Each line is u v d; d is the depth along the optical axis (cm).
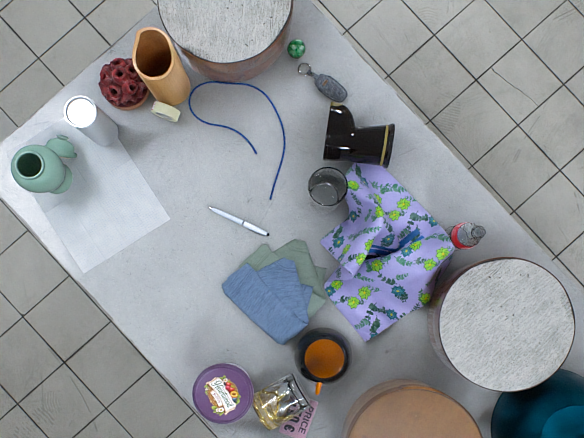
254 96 130.7
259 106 130.7
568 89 211.2
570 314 118.5
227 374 118.4
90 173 130.4
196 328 129.7
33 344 209.5
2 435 208.9
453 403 115.9
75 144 130.5
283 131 130.2
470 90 211.2
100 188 130.3
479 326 118.3
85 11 211.8
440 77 211.3
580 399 118.6
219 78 128.7
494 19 211.7
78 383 209.2
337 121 123.1
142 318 129.8
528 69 211.4
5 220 210.4
